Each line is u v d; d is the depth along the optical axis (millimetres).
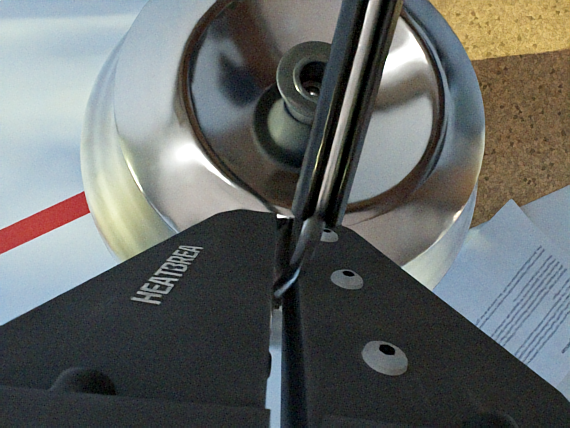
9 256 279
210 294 60
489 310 288
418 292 70
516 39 297
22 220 281
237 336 51
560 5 300
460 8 297
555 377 286
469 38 296
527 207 294
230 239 81
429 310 65
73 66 289
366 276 73
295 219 98
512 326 288
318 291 65
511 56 296
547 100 295
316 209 60
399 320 60
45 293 278
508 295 289
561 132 294
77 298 55
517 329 288
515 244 292
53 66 288
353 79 55
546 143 293
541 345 287
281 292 91
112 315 52
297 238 86
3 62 287
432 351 54
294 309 69
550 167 292
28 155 284
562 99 296
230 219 92
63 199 283
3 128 284
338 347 52
